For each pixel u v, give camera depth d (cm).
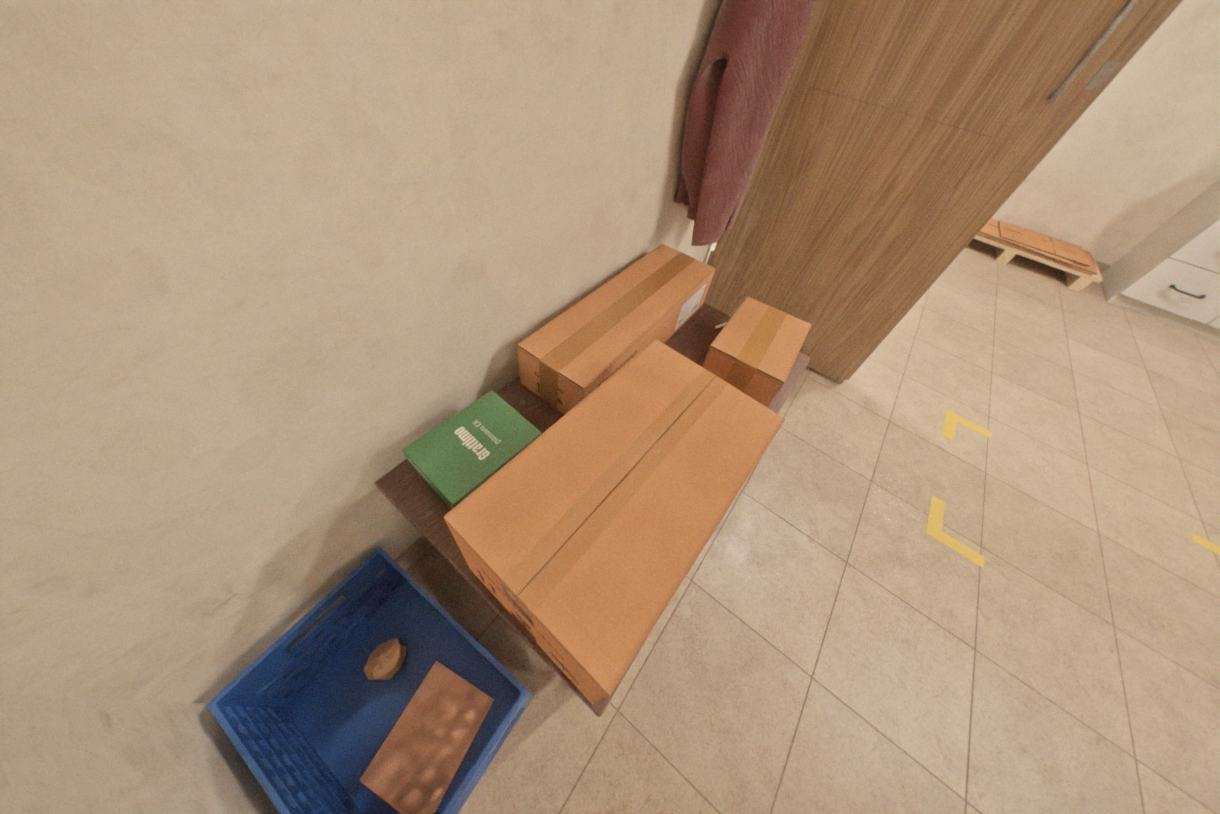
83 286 30.8
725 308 169.3
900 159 108.0
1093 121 221.7
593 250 87.7
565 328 79.5
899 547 114.0
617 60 63.5
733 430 56.8
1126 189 227.7
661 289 92.6
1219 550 126.0
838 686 89.8
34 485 34.6
